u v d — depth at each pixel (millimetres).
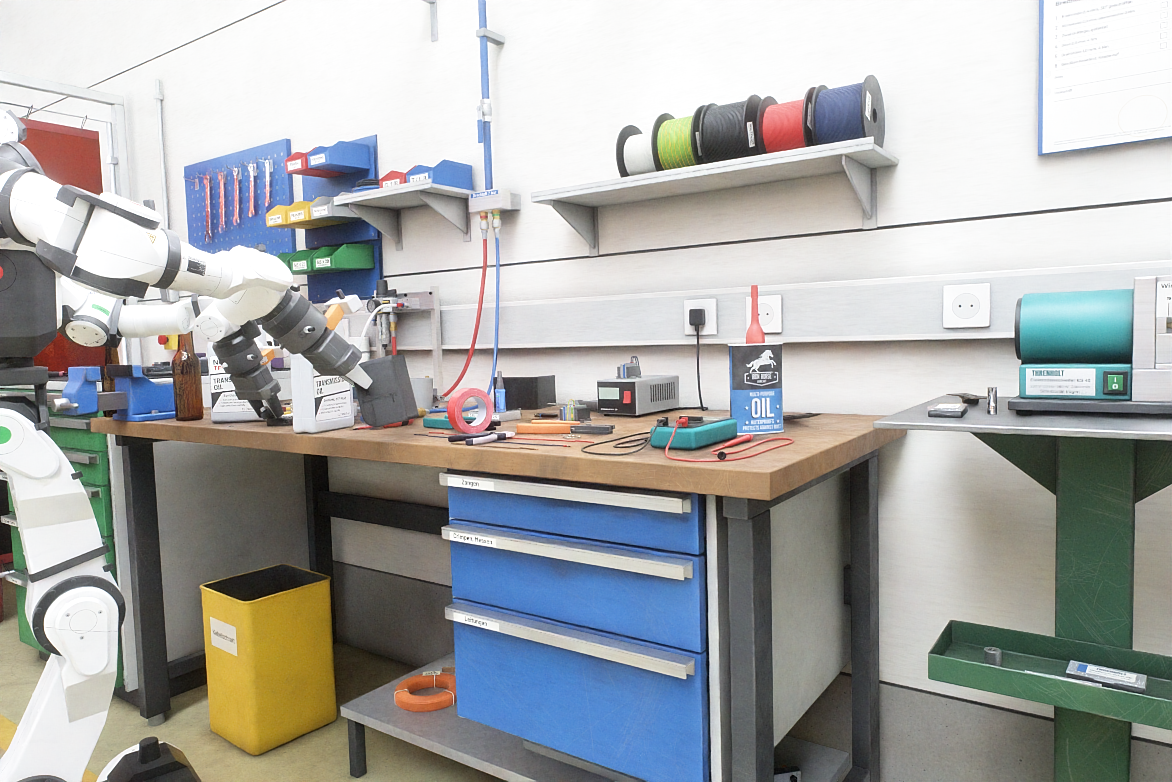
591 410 1979
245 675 2111
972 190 1600
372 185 2391
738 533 1169
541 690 1392
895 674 1758
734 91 1876
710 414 1832
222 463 2610
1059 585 1238
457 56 2368
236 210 3007
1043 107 1500
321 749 2147
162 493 2452
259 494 2720
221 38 3056
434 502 2563
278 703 2162
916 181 1659
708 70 1910
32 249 1305
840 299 1715
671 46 1961
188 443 2516
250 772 2043
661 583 1234
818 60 1758
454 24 2366
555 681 1373
